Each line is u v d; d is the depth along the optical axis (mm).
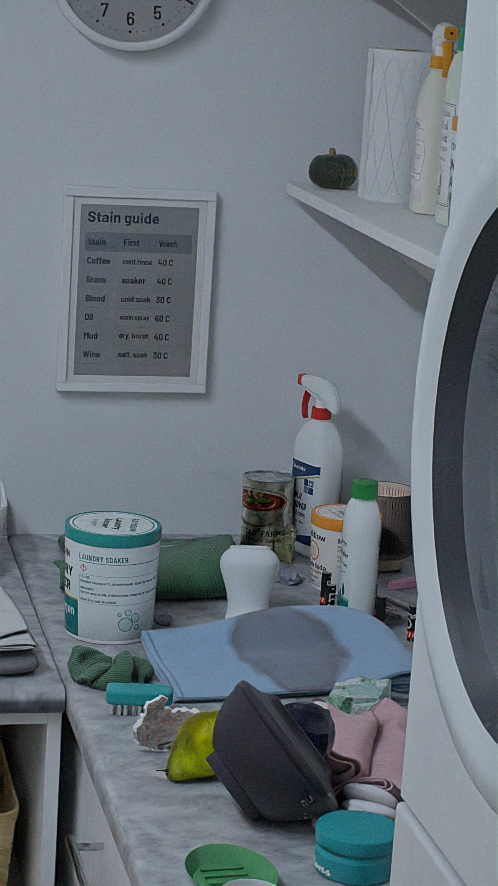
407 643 2824
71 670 2610
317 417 3172
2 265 3128
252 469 3288
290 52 3146
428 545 1421
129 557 2712
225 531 3302
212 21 3110
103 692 2564
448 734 1511
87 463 3228
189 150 3148
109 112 3109
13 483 3210
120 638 2739
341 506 3073
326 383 3158
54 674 2616
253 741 2140
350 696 2515
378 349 3286
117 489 3248
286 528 3194
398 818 1614
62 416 3202
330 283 3244
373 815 2127
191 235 3161
